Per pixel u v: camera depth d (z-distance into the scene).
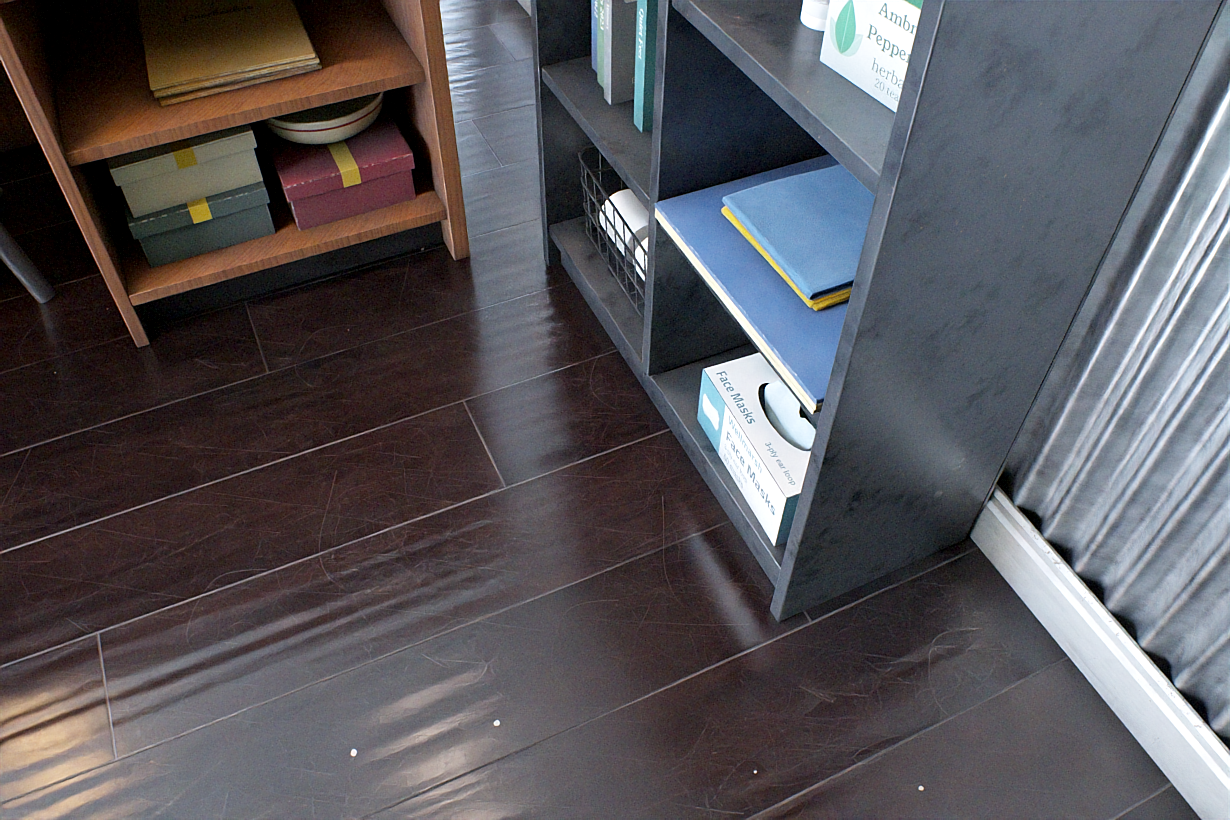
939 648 1.037
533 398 1.267
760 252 0.935
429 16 1.164
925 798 0.931
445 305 1.381
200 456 1.197
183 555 1.103
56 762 0.941
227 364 1.301
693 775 0.945
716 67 0.908
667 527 1.137
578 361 1.311
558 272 1.430
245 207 1.292
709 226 0.965
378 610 1.060
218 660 1.018
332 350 1.320
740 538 1.128
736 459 1.064
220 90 1.190
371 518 1.140
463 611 1.061
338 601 1.067
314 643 1.033
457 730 0.972
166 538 1.117
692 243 0.948
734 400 1.053
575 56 1.209
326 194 1.327
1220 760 0.877
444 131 1.284
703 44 0.884
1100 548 0.962
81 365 1.297
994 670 1.020
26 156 1.618
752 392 1.061
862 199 0.972
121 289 1.247
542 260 1.447
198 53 1.210
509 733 0.971
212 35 1.246
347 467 1.189
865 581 1.082
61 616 1.048
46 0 1.359
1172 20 0.634
